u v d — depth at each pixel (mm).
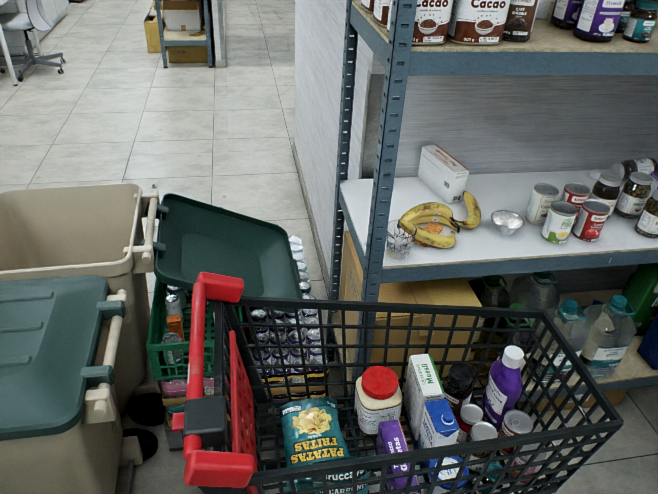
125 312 1428
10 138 4042
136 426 2060
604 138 1953
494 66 1160
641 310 2069
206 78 5306
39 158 3800
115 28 6685
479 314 1445
